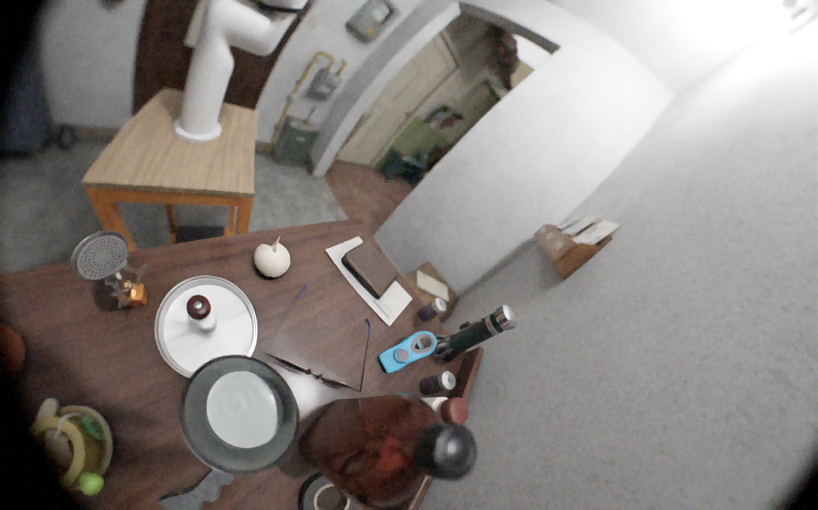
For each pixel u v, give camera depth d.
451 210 1.125
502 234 1.023
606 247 0.351
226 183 0.238
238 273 0.180
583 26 0.584
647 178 0.355
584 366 0.167
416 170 3.423
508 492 0.071
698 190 0.146
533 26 0.722
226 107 0.310
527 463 0.095
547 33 0.701
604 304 0.230
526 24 0.736
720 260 0.071
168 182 0.130
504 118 0.930
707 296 0.071
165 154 0.131
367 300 0.333
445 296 1.049
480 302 0.811
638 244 0.248
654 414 0.051
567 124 0.793
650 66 0.447
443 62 1.856
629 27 0.372
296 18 0.595
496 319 0.288
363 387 0.209
